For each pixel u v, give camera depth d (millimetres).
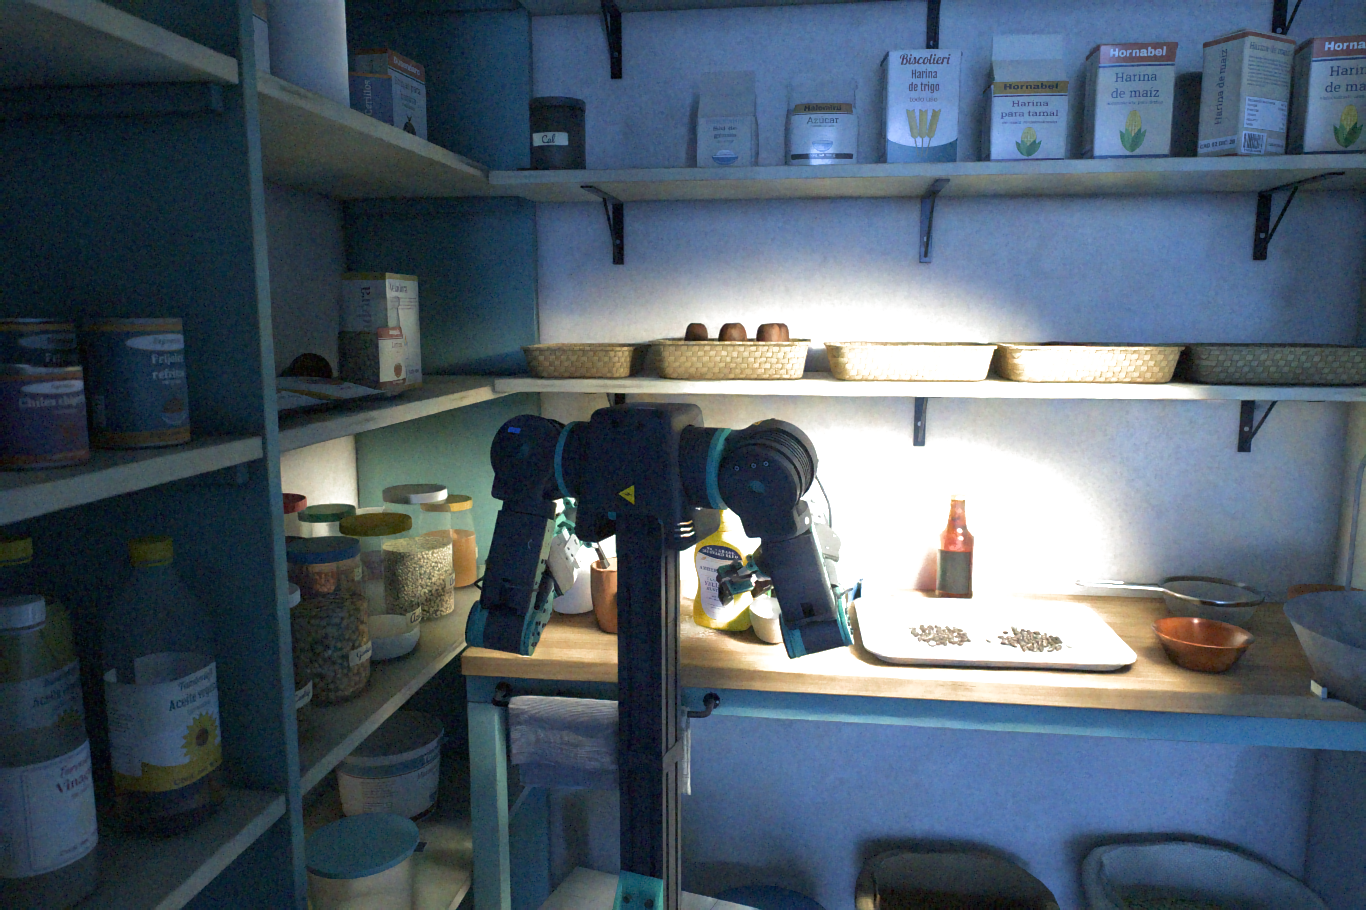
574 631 1502
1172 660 1361
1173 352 1402
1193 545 1664
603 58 1682
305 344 1642
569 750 1349
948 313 1664
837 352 1467
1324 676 1030
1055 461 1675
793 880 1852
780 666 1354
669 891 1240
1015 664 1338
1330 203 1560
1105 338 1636
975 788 1778
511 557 1181
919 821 1801
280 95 928
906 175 1394
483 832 1458
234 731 959
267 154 1246
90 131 890
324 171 1397
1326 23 1524
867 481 1724
